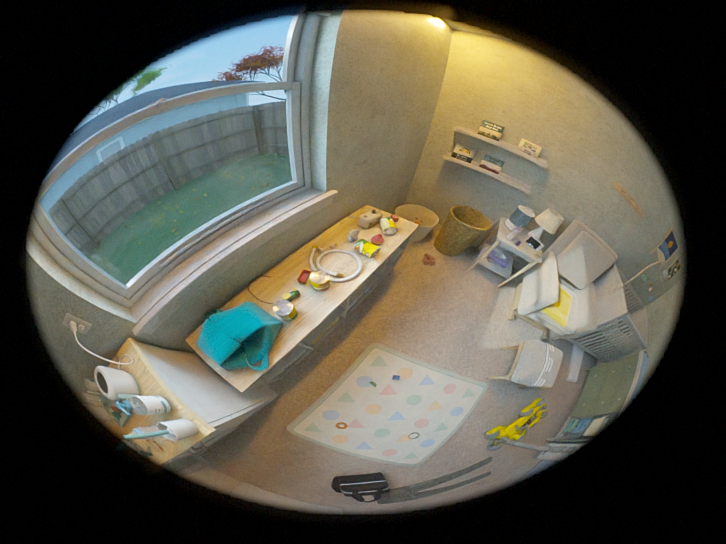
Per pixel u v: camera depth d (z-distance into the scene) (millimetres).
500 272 1506
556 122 475
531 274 1304
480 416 798
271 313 736
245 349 565
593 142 360
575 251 981
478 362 1136
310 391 972
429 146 1331
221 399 436
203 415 264
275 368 804
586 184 695
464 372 1088
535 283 1167
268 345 597
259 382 681
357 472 451
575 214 951
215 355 475
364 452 624
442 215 1886
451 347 1229
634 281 627
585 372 828
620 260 749
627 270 696
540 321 1094
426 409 892
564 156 675
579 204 864
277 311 650
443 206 1791
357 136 703
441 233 1700
